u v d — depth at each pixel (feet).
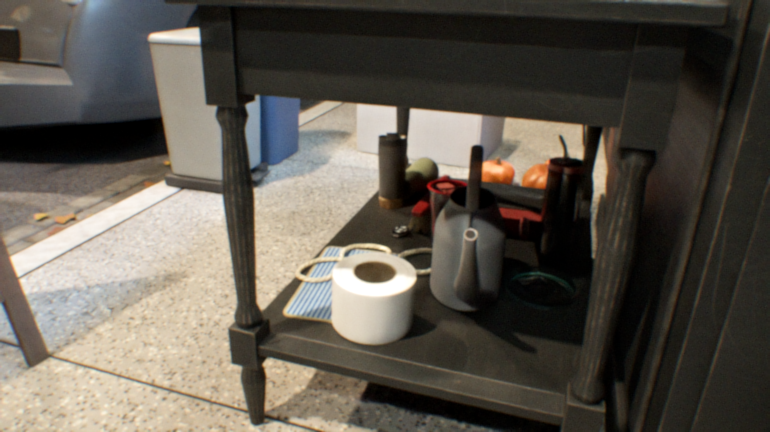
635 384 2.916
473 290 3.483
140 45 9.052
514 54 2.296
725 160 2.072
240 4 2.452
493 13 2.142
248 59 2.678
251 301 3.265
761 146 1.929
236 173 2.932
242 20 2.614
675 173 2.716
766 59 1.831
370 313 3.262
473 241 2.793
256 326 3.336
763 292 2.048
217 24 2.626
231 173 2.929
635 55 2.127
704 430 2.332
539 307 3.728
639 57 2.125
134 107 9.291
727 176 2.021
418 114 8.547
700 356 2.273
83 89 8.583
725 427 2.285
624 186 2.351
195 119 7.053
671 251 2.561
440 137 8.530
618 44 2.161
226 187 2.965
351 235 4.744
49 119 8.697
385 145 5.041
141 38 9.045
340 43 2.508
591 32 2.176
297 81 2.640
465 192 3.967
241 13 2.603
